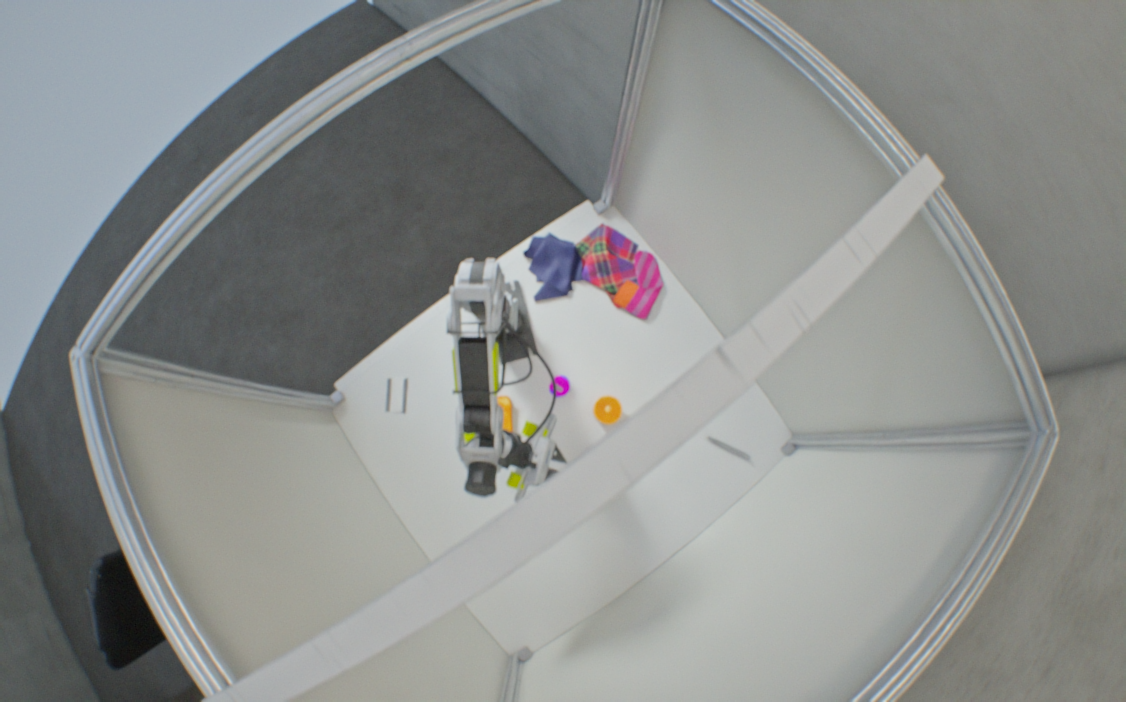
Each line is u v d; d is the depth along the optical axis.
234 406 0.645
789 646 0.445
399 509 1.026
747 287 0.855
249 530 0.495
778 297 0.288
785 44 0.361
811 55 0.356
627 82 0.671
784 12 0.568
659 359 1.086
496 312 0.662
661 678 0.569
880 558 0.452
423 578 0.258
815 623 0.447
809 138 0.466
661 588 0.885
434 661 0.679
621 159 0.925
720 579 0.747
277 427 0.754
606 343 1.092
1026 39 0.205
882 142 0.345
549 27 1.227
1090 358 0.350
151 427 0.407
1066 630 0.166
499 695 0.765
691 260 0.993
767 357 0.281
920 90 0.451
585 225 1.142
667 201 0.908
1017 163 0.356
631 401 1.070
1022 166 0.349
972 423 0.448
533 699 0.730
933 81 0.414
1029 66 0.230
